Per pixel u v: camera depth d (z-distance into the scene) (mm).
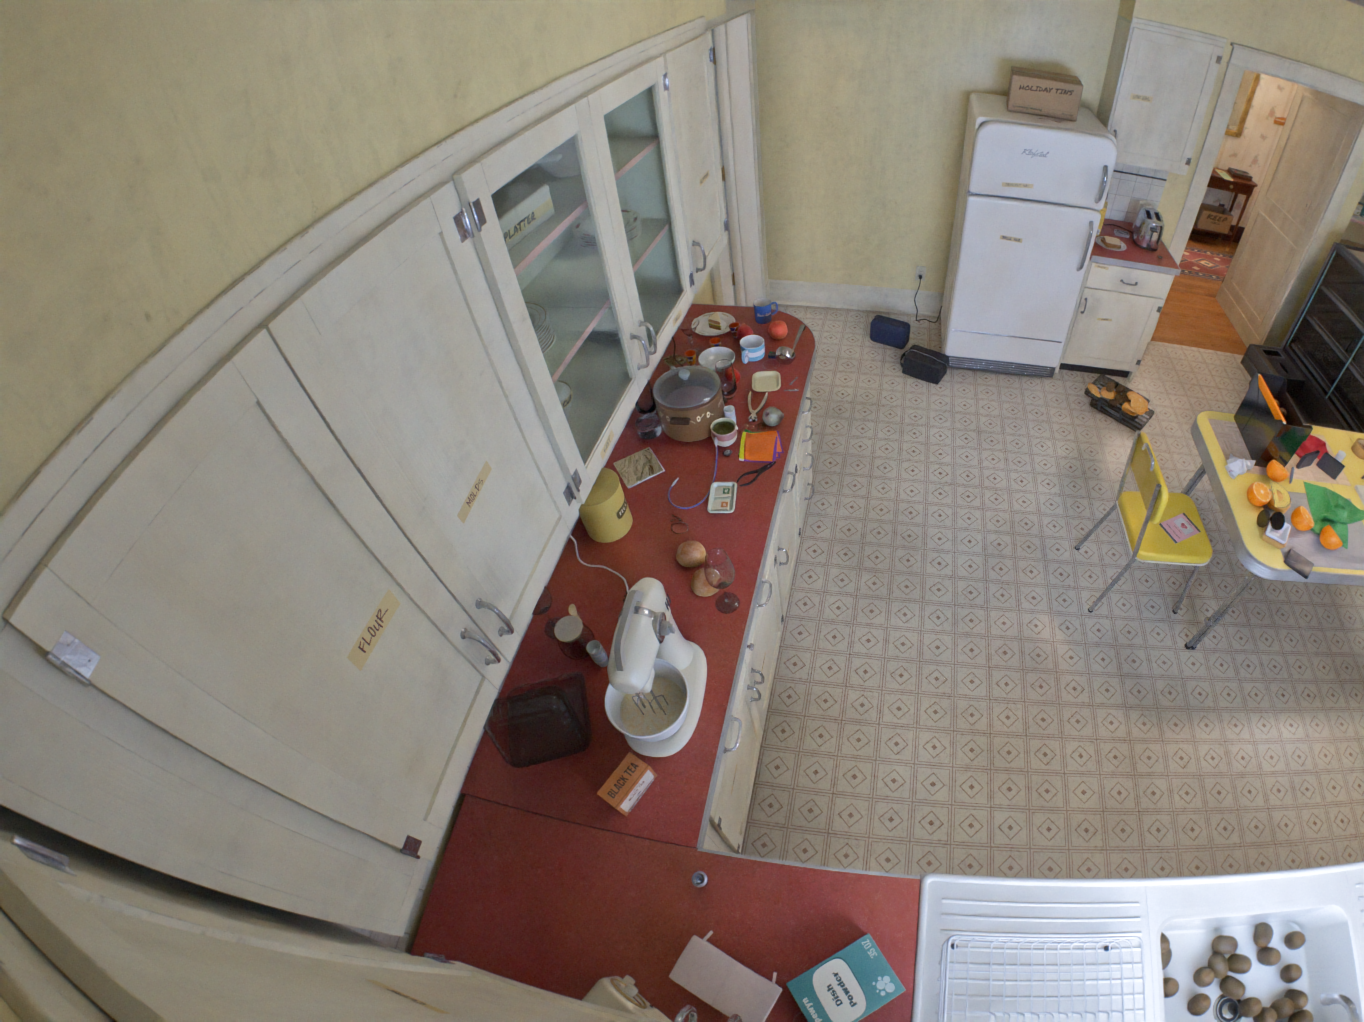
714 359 2488
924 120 3442
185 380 424
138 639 375
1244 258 4464
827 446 3483
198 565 445
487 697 979
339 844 630
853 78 3294
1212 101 3065
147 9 284
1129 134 3059
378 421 699
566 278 1486
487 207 847
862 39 3117
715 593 1750
